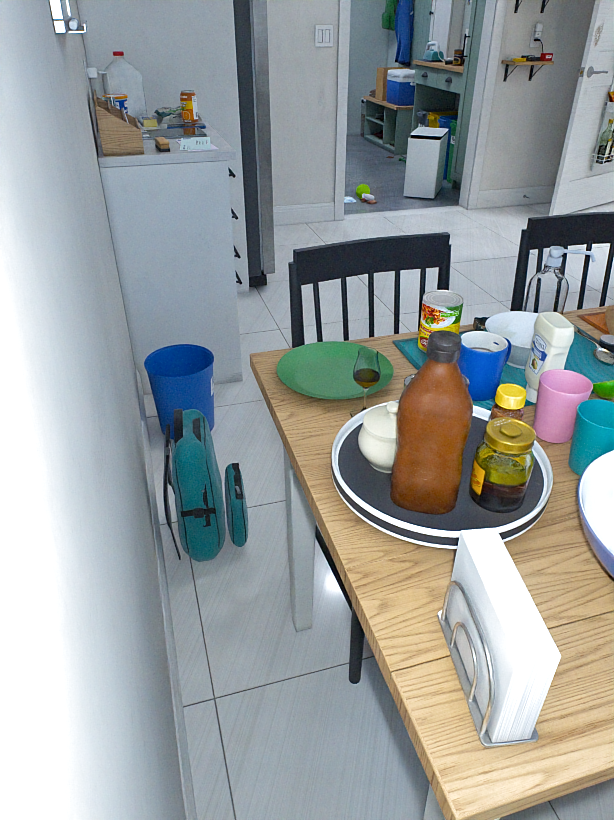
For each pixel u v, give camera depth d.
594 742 0.560
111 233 2.097
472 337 1.044
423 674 0.616
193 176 2.073
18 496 0.274
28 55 0.576
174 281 2.250
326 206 4.385
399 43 6.437
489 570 0.563
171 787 0.866
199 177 2.080
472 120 4.450
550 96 4.429
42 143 0.574
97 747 0.364
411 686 0.605
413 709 0.585
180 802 1.000
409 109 6.199
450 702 0.591
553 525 0.793
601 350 1.167
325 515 0.807
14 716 0.218
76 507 0.430
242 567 1.713
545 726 0.572
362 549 0.757
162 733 0.861
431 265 1.421
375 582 0.714
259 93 2.864
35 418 0.339
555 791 0.537
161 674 1.041
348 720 1.348
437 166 4.818
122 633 0.581
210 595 1.632
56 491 0.365
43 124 0.607
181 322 2.344
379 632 0.657
